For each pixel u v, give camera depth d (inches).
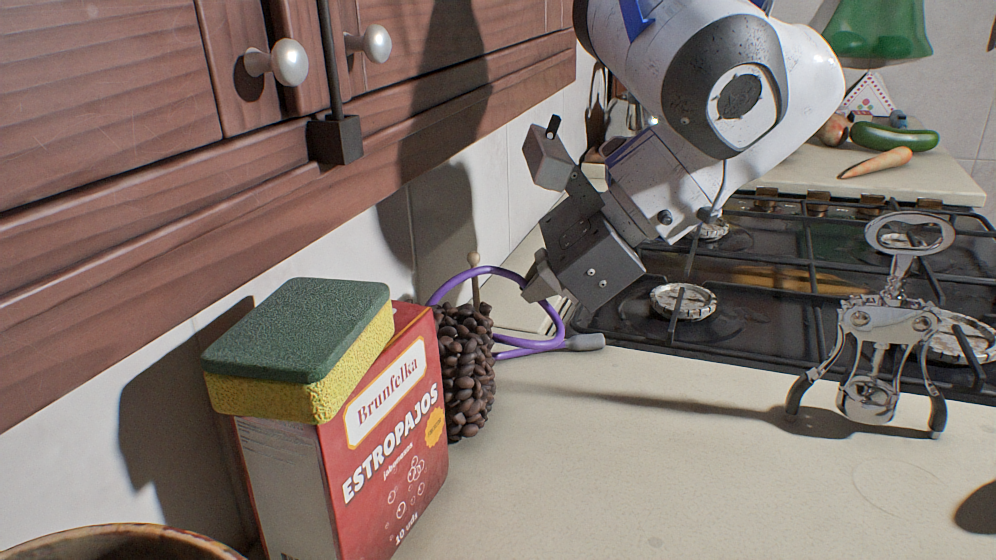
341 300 13.99
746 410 20.90
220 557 7.99
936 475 17.99
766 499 17.42
